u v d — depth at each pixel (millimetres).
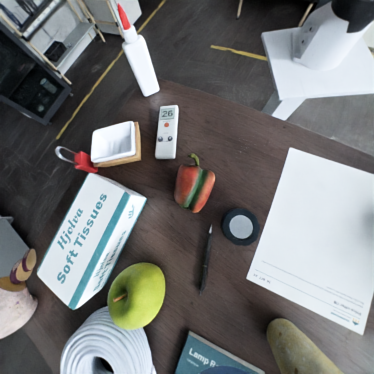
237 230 215
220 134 278
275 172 243
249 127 270
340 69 351
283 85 371
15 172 1408
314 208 219
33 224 1212
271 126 262
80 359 182
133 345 186
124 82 1385
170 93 323
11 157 1476
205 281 218
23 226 1230
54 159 1333
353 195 212
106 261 218
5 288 218
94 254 197
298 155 241
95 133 279
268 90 1074
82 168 279
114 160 267
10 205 1319
